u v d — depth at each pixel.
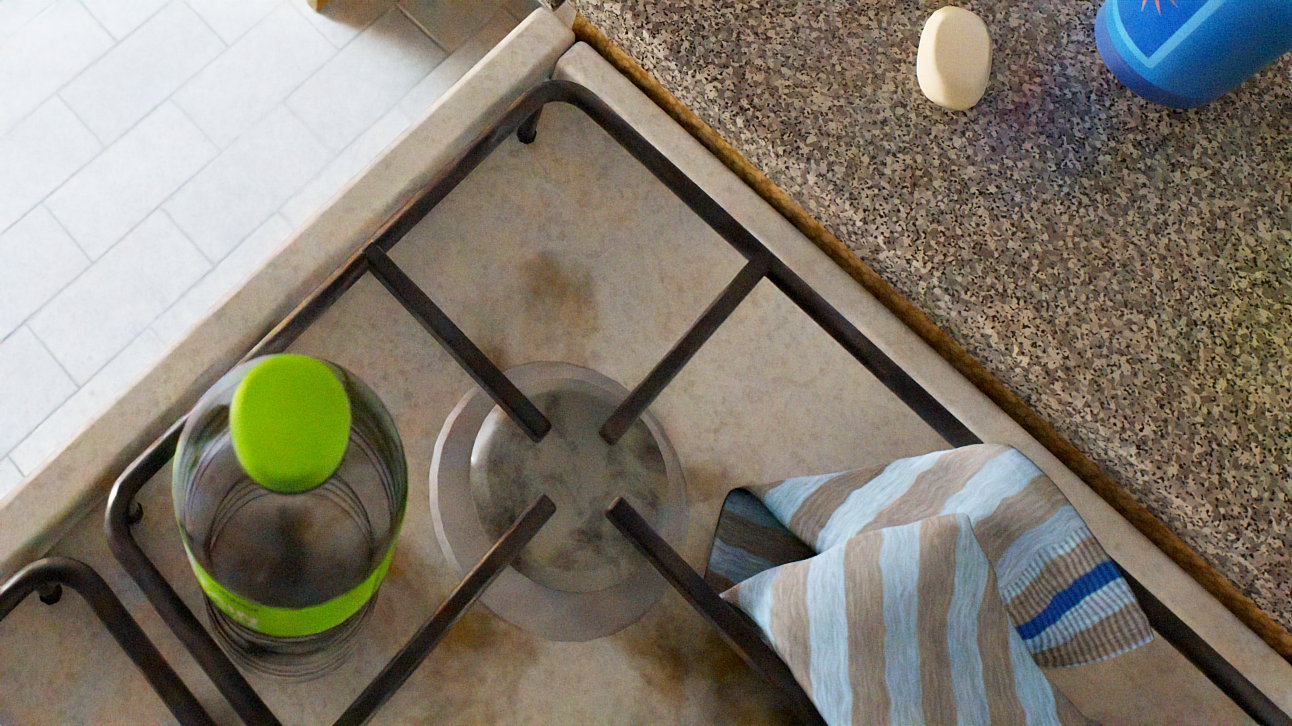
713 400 0.508
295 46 1.572
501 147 0.557
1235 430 0.467
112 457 0.478
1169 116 0.526
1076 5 0.550
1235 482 0.458
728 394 0.509
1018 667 0.427
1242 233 0.503
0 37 1.567
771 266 0.492
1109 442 0.467
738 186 0.535
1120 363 0.477
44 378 1.376
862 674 0.417
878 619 0.423
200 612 0.467
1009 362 0.483
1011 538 0.445
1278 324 0.486
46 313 1.409
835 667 0.420
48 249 1.443
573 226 0.541
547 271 0.530
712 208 0.502
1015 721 0.418
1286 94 0.532
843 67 0.533
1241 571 0.454
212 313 0.504
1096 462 0.479
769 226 0.527
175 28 1.579
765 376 0.513
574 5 0.565
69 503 0.470
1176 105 0.523
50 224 1.457
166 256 1.443
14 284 1.423
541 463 0.469
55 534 0.470
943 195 0.507
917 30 0.542
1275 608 0.452
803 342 0.520
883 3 0.548
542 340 0.517
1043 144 0.518
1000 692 0.422
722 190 0.534
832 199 0.507
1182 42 0.495
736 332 0.521
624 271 0.532
